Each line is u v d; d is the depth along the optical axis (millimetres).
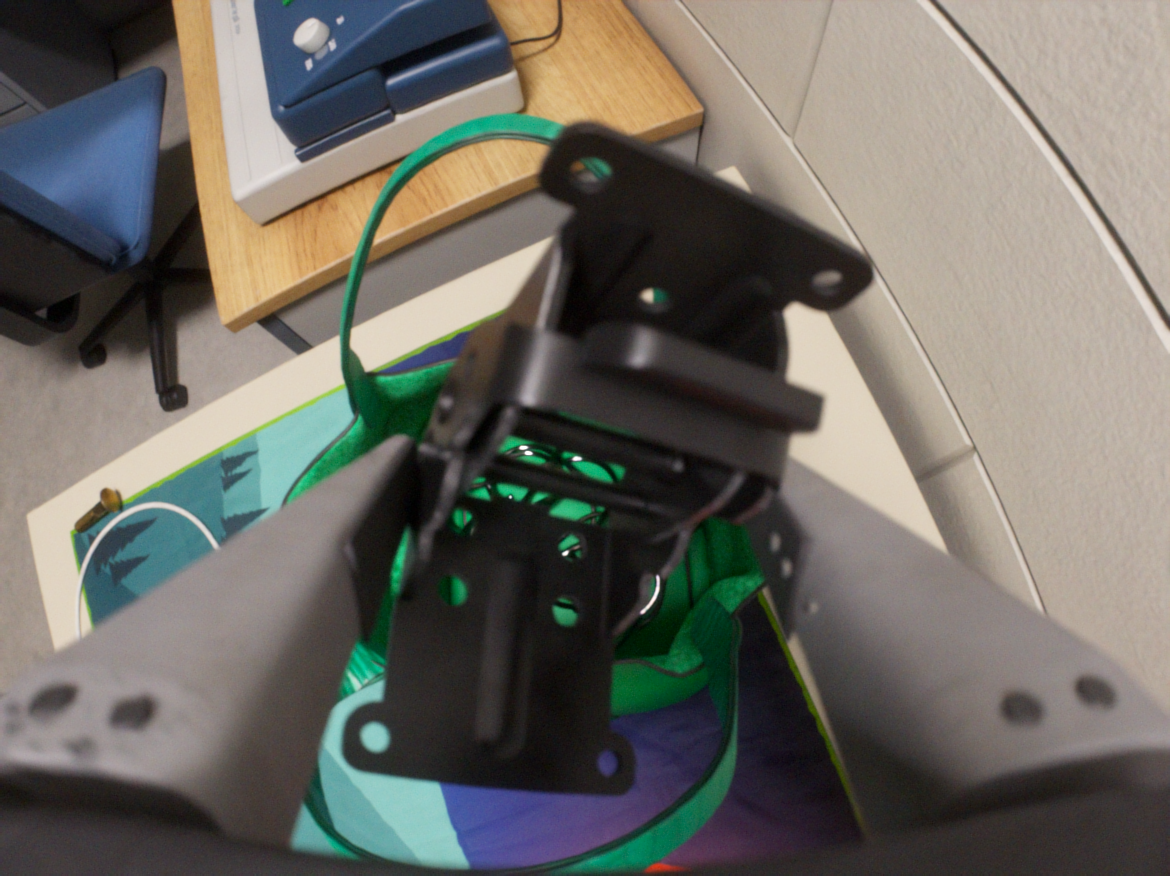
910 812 55
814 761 420
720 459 88
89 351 1295
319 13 439
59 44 1315
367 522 99
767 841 409
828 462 466
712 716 432
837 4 315
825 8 331
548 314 89
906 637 68
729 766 214
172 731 52
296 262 552
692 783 423
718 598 282
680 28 526
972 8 228
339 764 437
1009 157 257
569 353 80
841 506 100
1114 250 221
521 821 423
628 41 585
